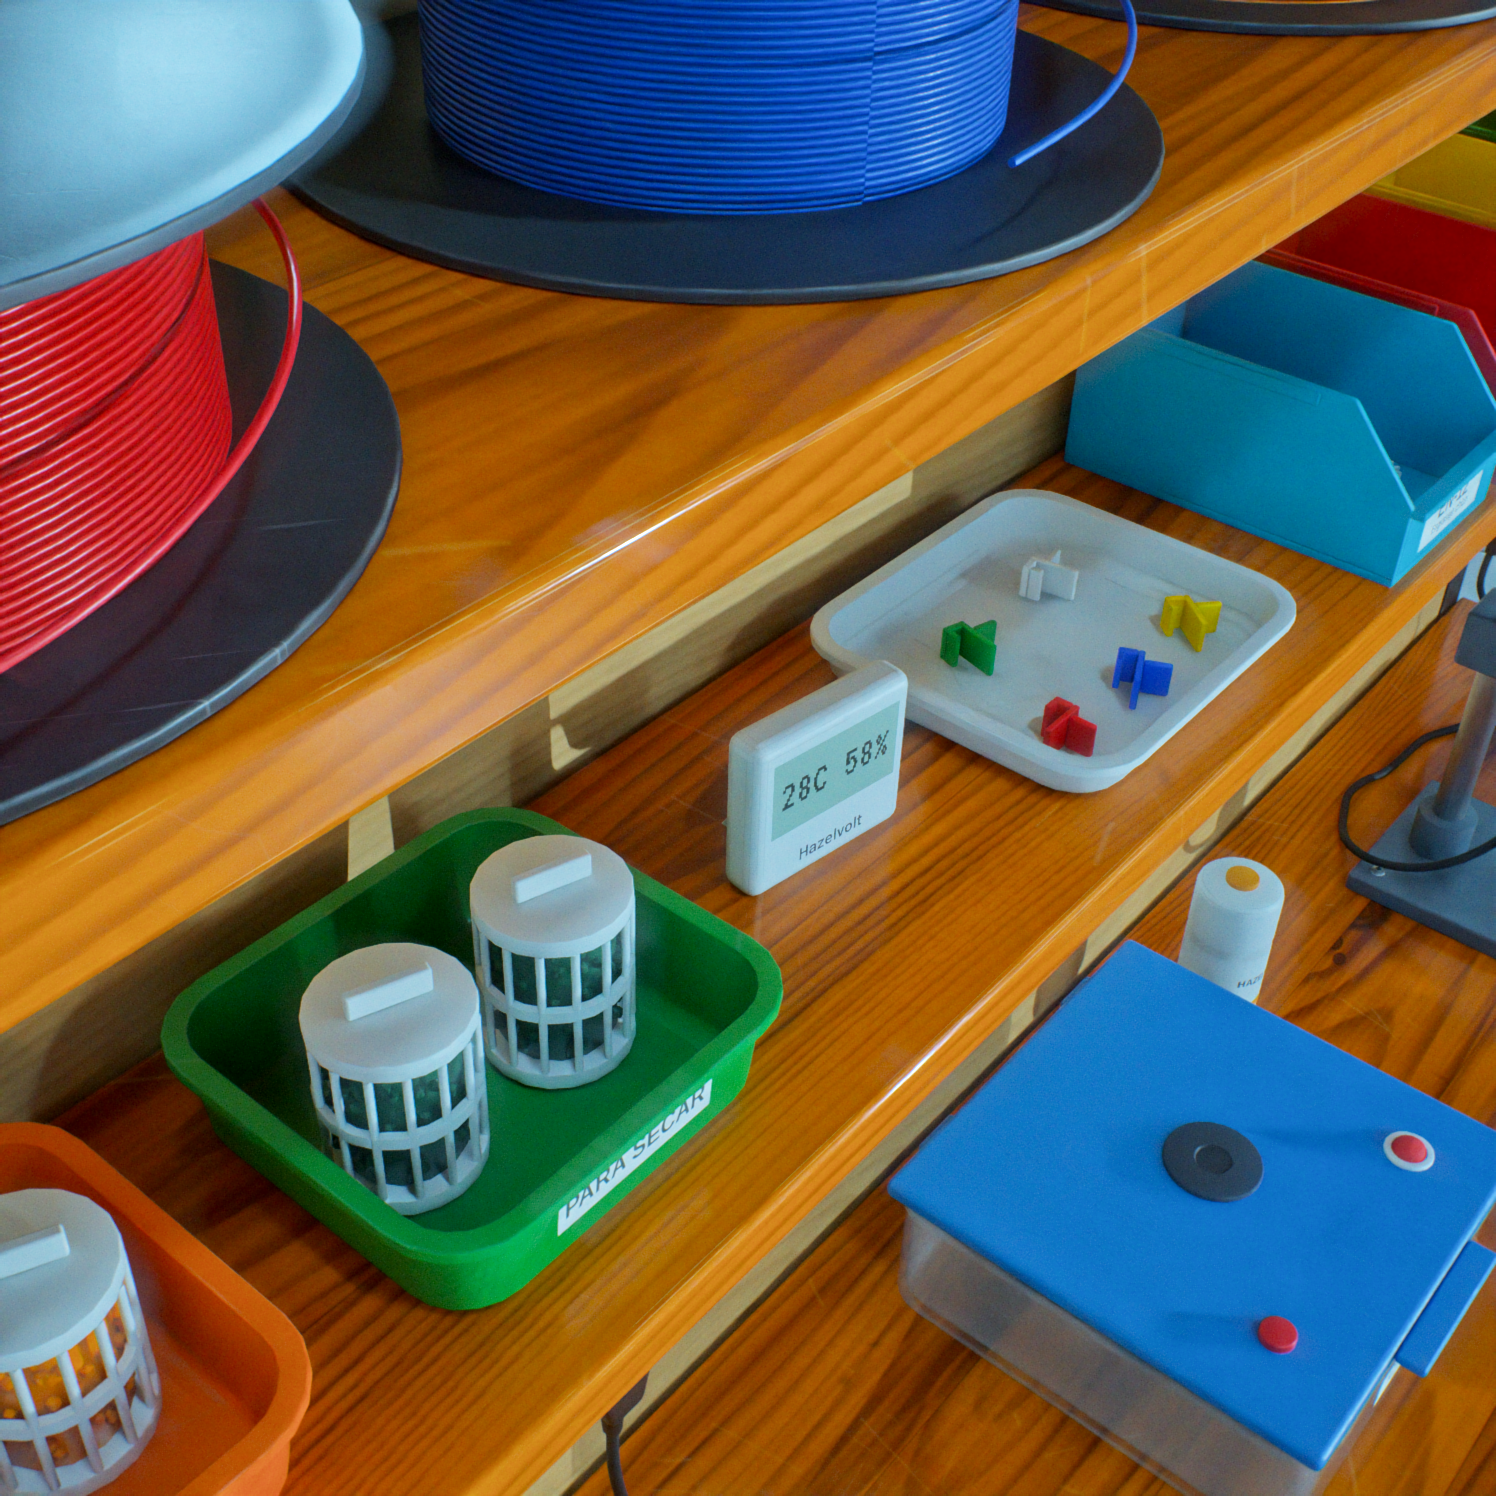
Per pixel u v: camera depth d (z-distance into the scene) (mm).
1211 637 743
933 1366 983
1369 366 845
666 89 351
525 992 527
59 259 195
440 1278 468
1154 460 825
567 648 277
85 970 227
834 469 315
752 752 579
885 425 322
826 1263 1033
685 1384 970
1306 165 419
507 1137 529
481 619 260
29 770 223
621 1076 549
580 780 661
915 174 375
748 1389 969
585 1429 479
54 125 224
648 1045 559
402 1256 470
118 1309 433
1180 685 716
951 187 381
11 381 224
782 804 595
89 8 260
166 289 249
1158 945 1245
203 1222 505
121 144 219
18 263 193
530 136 367
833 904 614
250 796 237
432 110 393
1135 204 379
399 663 250
